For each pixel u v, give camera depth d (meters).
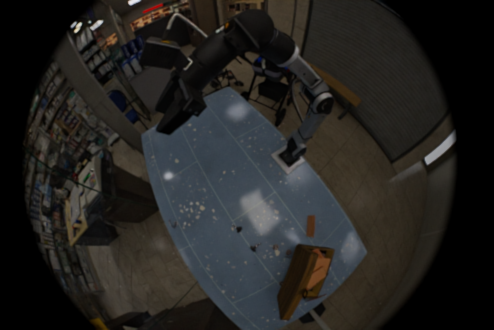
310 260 0.270
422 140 0.547
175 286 0.938
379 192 1.205
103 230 0.919
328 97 0.237
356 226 1.088
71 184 0.653
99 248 1.013
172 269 1.034
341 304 0.627
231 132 0.748
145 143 0.766
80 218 0.547
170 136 0.769
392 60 0.495
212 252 0.494
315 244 0.475
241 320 0.323
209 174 0.649
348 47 1.042
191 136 0.755
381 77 0.876
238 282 0.428
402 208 0.985
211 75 0.164
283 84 1.680
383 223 1.002
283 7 1.249
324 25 1.047
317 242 0.477
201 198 0.600
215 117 0.807
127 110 2.255
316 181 0.601
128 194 0.836
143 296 0.797
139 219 1.145
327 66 1.670
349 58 1.181
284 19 1.513
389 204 1.091
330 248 0.422
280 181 0.615
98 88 0.476
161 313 0.595
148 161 0.703
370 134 1.632
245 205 0.578
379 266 0.720
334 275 0.383
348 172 1.386
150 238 1.181
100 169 0.634
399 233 0.822
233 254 0.488
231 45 0.130
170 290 0.906
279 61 0.174
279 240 0.502
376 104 1.242
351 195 1.258
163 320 0.448
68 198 0.594
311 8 0.895
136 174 1.538
